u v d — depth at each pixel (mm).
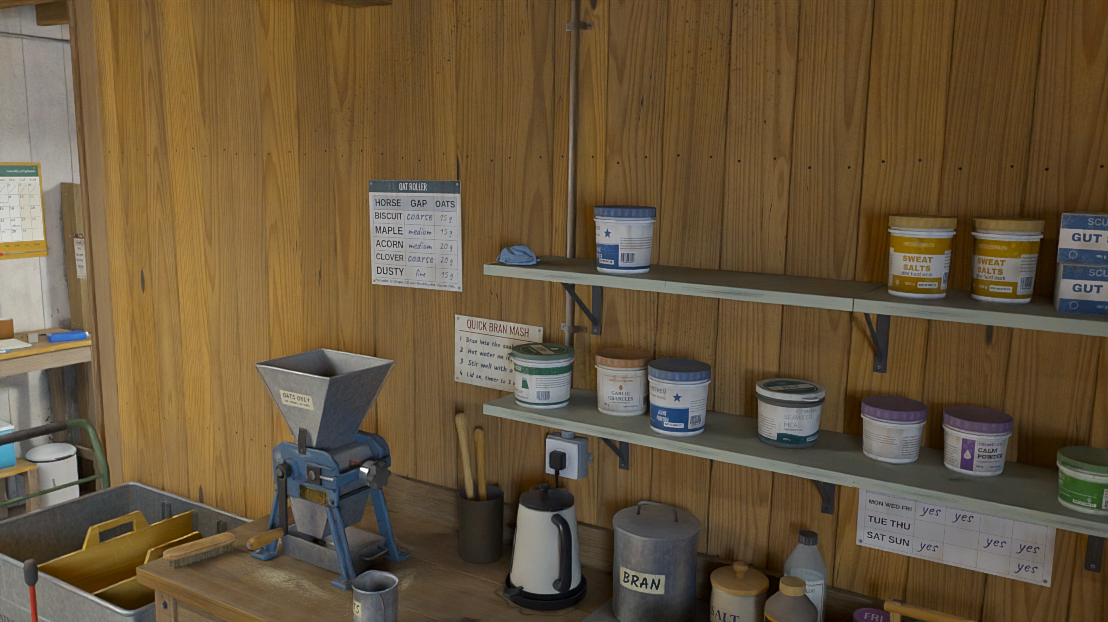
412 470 2401
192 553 2084
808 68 1716
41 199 4543
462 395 2275
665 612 1819
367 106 2314
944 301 1475
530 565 1913
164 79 2728
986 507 1424
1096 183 1495
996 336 1605
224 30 2561
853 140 1690
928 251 1468
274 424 2672
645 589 1811
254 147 2559
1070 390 1555
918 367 1683
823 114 1713
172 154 2755
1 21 4310
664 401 1718
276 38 2455
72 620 2296
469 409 2269
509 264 1885
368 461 2031
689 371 1704
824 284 1658
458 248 2212
